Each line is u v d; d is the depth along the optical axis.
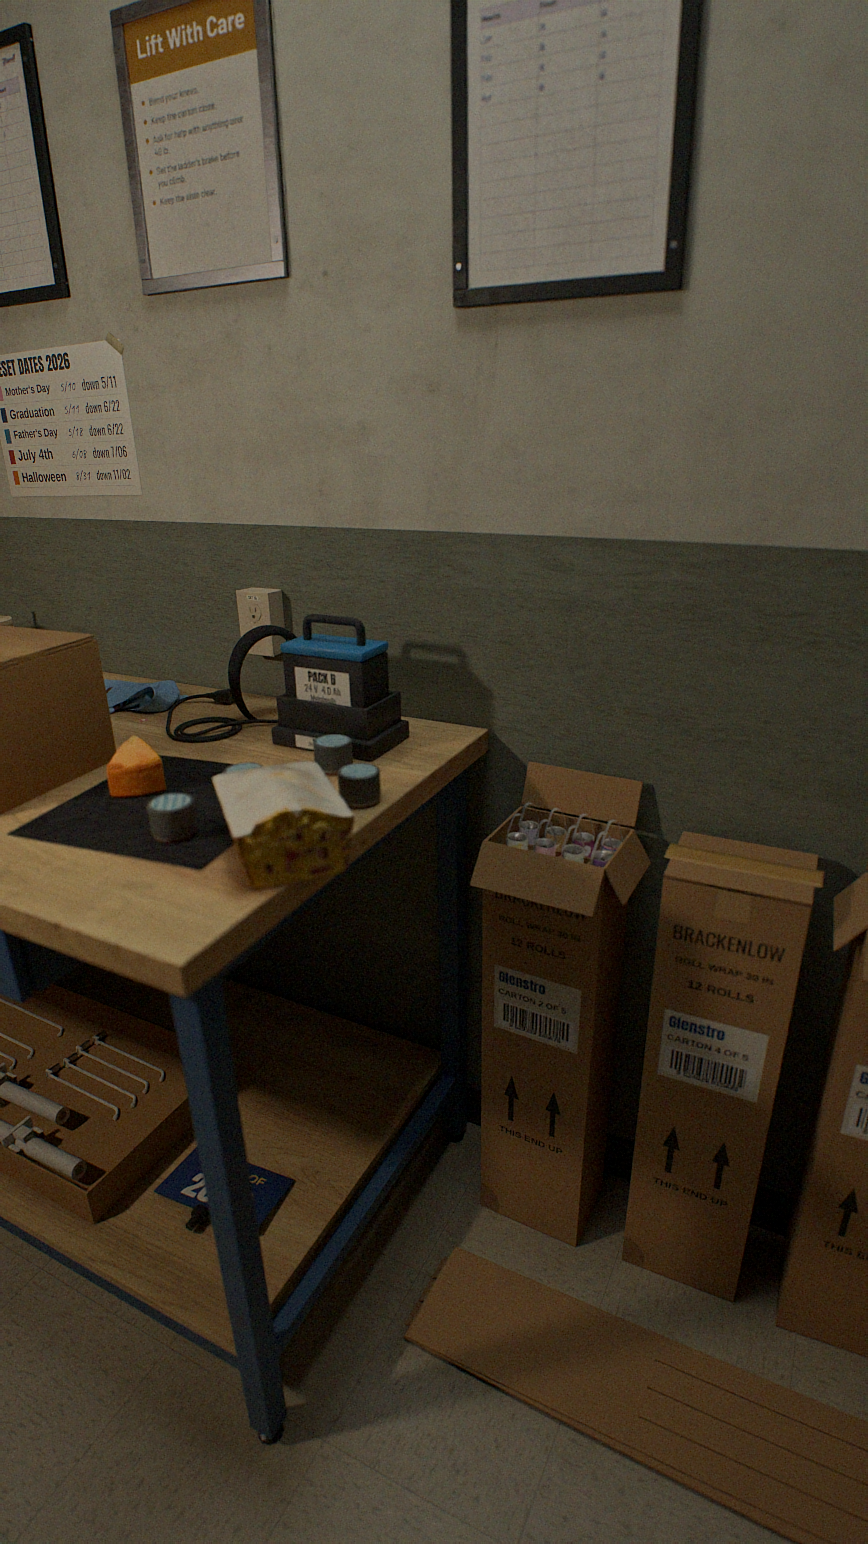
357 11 1.096
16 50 1.343
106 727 1.267
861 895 1.113
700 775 1.261
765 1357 1.291
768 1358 1.289
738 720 1.205
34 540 1.746
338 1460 1.170
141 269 1.377
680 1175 1.327
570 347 1.129
